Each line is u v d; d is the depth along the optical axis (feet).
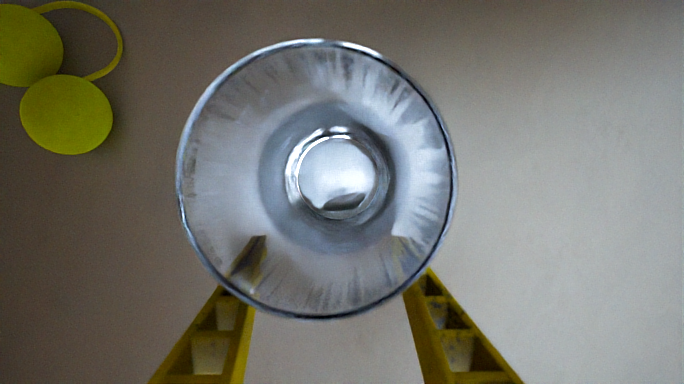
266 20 0.643
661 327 0.640
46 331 0.655
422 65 0.640
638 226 0.638
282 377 0.650
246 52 0.644
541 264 0.641
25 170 0.652
